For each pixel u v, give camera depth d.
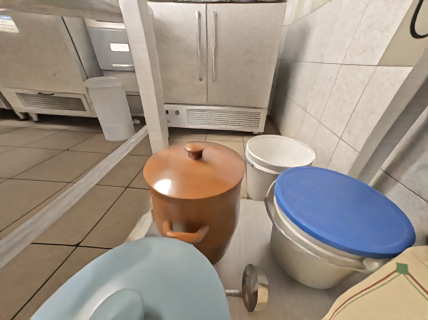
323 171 0.429
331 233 0.279
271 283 0.390
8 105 1.458
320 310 0.355
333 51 0.780
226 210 0.310
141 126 1.549
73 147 1.186
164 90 1.226
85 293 0.165
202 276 0.182
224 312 0.160
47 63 1.187
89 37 1.262
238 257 0.438
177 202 0.269
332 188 0.374
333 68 0.766
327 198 0.347
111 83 1.100
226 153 0.361
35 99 1.393
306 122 0.994
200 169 0.301
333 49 0.781
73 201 0.504
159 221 0.331
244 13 0.956
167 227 0.284
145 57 0.365
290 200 0.340
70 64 1.172
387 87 0.501
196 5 0.959
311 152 0.710
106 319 0.126
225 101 1.225
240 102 1.218
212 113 1.289
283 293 0.375
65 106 1.394
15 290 0.493
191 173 0.292
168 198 0.270
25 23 1.082
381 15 0.556
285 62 1.498
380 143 0.415
